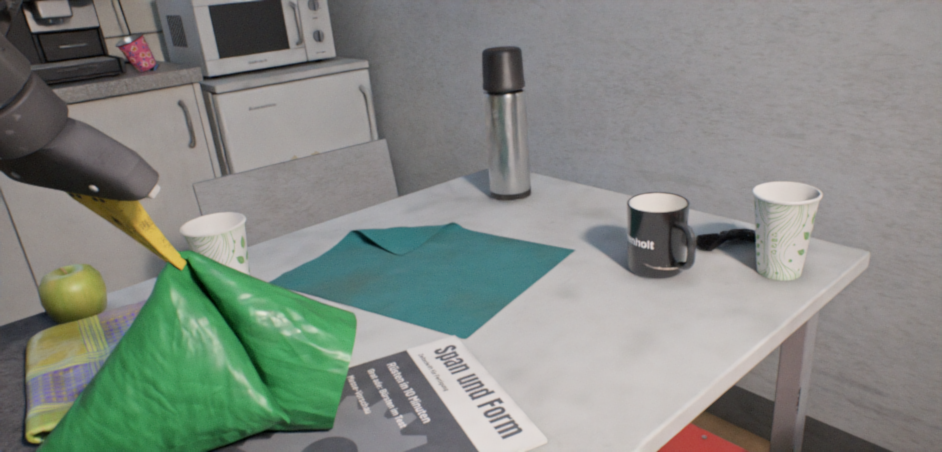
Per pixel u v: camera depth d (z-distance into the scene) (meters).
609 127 1.705
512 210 1.151
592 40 1.661
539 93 1.850
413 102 2.306
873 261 1.325
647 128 1.620
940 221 1.214
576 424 0.612
